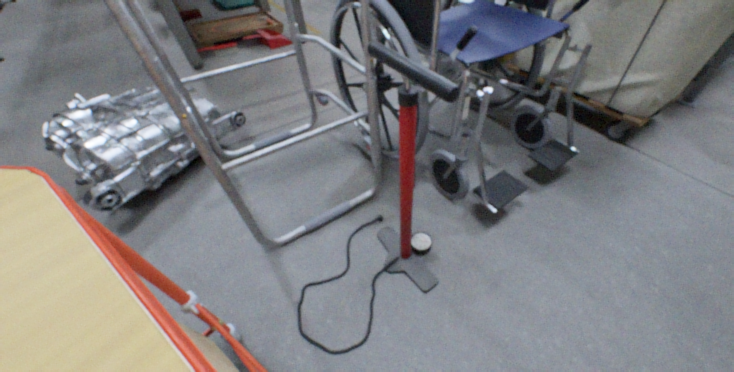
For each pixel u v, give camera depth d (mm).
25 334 205
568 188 1129
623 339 755
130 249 452
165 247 949
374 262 910
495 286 855
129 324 209
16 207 285
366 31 692
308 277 876
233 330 716
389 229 981
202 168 1213
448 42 866
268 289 850
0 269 239
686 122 1439
